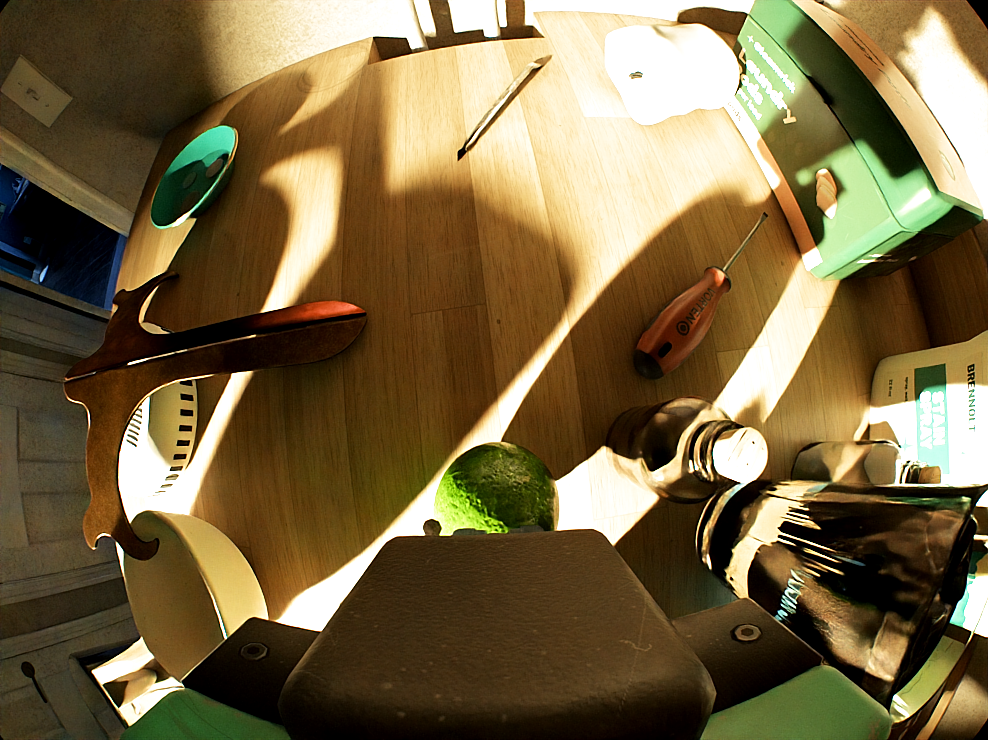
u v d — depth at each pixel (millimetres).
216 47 198
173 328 219
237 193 232
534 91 222
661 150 207
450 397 194
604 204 203
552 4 234
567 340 193
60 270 1668
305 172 227
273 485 194
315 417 198
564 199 206
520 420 189
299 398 201
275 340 181
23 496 480
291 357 182
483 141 217
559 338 194
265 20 193
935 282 146
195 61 201
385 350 200
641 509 177
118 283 238
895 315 173
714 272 172
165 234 237
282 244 218
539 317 196
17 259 1317
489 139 217
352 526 187
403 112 228
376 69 241
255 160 236
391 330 202
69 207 1833
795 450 172
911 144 68
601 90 219
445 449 190
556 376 191
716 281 170
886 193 97
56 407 711
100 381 140
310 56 258
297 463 195
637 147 208
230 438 201
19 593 309
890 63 76
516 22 258
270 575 186
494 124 219
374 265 209
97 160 242
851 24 84
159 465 173
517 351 194
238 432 201
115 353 152
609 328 192
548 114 217
